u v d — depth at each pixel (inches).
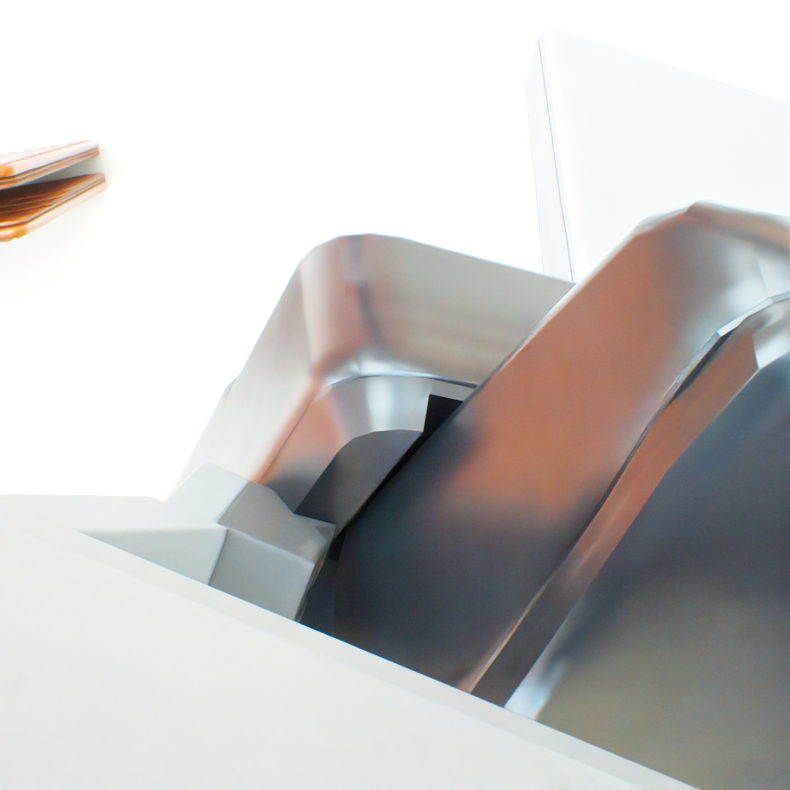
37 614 2.83
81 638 2.81
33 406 16.28
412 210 16.13
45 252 15.89
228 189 15.90
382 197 16.06
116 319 16.13
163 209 15.89
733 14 15.92
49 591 2.94
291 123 15.79
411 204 16.11
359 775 2.71
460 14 15.67
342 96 15.77
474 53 15.78
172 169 15.79
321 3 15.52
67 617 2.87
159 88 15.58
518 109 15.96
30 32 15.33
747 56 16.04
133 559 3.31
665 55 15.96
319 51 15.63
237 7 15.45
